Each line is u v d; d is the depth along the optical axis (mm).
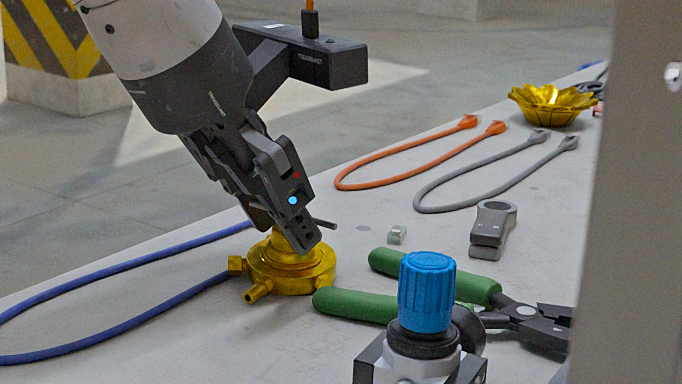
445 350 510
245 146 600
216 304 650
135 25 549
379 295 630
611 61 180
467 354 537
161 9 549
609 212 190
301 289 665
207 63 574
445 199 862
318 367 577
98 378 555
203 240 742
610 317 200
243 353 589
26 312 628
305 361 583
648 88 185
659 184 193
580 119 1142
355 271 709
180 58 565
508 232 794
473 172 938
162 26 553
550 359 597
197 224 783
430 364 509
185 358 581
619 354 205
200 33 568
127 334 606
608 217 191
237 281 685
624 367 207
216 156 616
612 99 182
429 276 499
